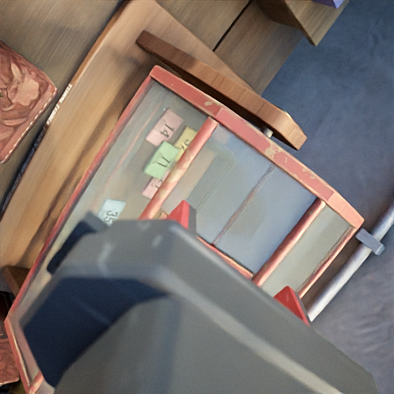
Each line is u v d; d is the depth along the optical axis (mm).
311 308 492
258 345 75
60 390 73
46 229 478
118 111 438
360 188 514
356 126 540
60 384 77
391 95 511
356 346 459
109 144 310
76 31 364
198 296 72
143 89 298
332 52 597
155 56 416
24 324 78
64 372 82
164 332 61
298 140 337
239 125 235
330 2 367
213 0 432
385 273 461
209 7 435
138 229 85
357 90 551
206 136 239
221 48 486
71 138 422
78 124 416
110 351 63
